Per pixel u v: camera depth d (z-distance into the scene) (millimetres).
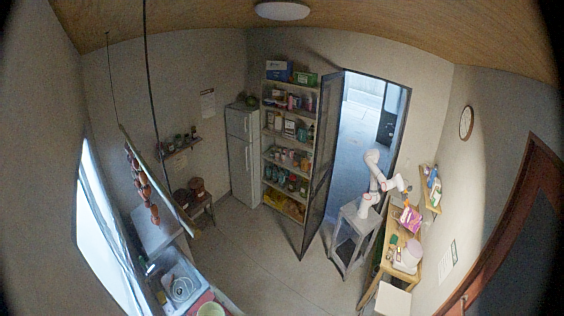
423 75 1510
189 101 2253
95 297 182
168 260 1515
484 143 626
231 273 2262
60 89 274
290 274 2292
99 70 1127
